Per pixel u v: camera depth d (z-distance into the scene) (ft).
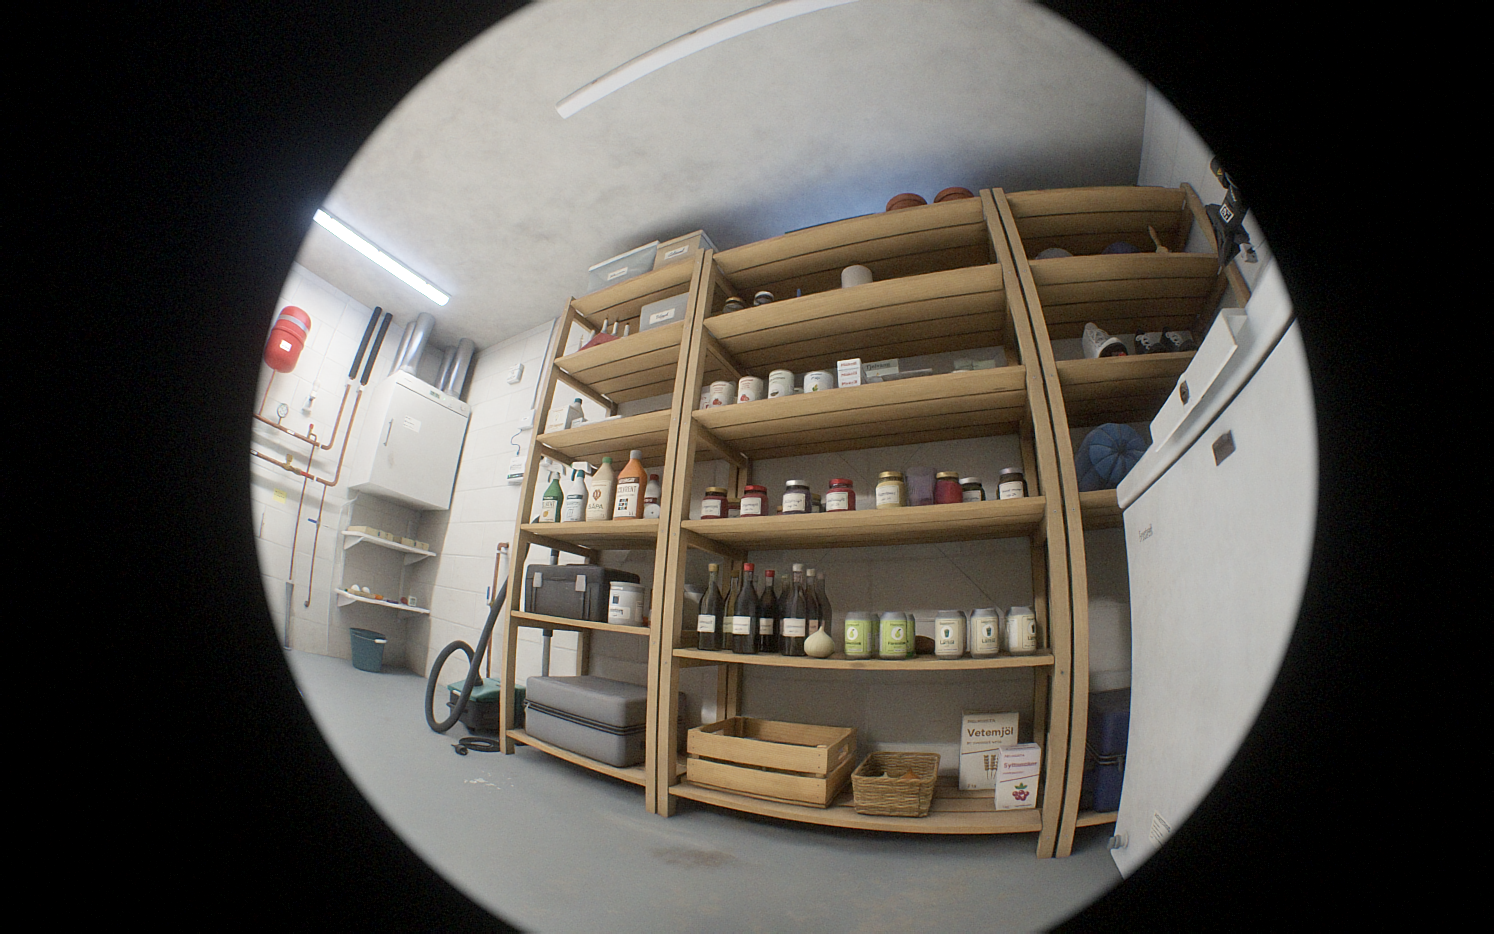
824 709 4.821
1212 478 1.477
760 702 5.100
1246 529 1.192
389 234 5.883
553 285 7.892
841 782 3.794
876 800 3.192
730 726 4.636
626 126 4.881
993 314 4.705
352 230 5.438
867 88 4.379
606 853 2.688
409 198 5.271
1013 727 3.660
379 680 6.031
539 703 4.601
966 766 3.674
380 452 6.992
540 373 8.432
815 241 5.167
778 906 2.203
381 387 7.721
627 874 2.424
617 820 3.363
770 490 5.869
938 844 3.054
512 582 5.142
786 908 2.179
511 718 4.702
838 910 2.145
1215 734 1.202
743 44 3.860
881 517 3.827
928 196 5.931
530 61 3.671
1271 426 0.992
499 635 6.960
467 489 8.445
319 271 6.163
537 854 2.398
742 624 4.074
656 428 5.297
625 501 5.012
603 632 6.173
